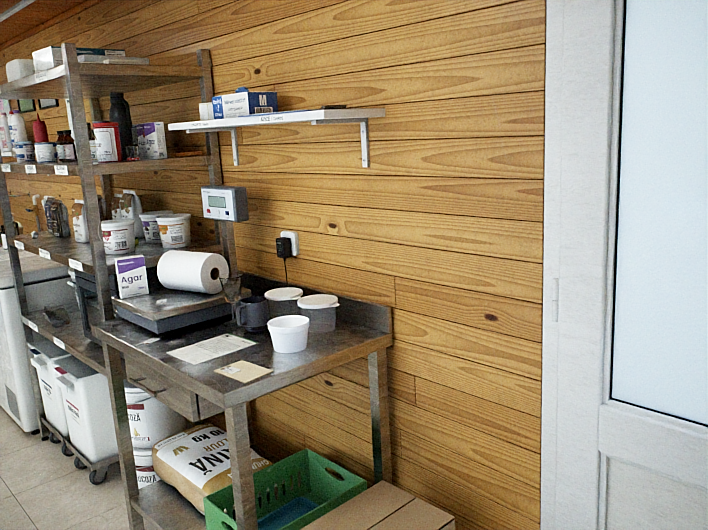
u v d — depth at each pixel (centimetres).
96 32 300.1
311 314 205.4
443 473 179.4
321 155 193.4
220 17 220.2
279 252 210.7
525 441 155.7
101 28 295.0
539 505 156.2
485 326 158.3
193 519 205.9
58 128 364.1
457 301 163.6
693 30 111.7
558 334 141.0
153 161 218.9
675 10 113.3
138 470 246.9
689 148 115.8
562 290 138.1
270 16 199.4
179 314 191.7
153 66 214.8
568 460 145.1
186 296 203.4
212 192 214.5
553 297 139.8
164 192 277.9
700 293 119.1
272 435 247.2
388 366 188.8
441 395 174.3
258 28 205.2
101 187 320.3
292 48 194.4
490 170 148.5
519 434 156.7
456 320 165.1
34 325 284.6
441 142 157.8
